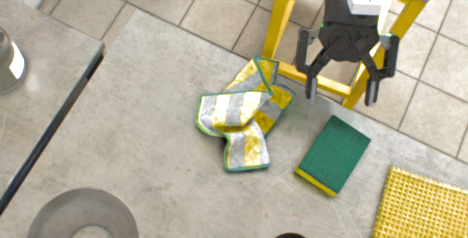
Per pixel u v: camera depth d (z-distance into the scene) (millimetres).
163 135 848
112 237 788
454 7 1959
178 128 853
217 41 1864
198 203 815
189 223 804
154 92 871
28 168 845
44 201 804
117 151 835
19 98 856
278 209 818
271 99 857
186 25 1879
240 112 816
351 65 1859
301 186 832
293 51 1866
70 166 824
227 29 1882
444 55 1891
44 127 842
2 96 856
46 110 852
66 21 1861
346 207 824
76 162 826
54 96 860
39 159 825
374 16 737
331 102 881
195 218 807
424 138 1783
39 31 897
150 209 808
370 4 671
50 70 875
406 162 853
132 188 817
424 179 838
